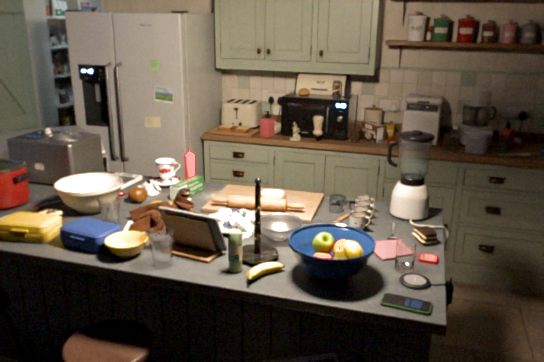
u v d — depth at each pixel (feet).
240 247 5.742
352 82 13.116
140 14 11.496
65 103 18.786
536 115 12.097
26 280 7.704
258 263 5.960
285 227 7.094
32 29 15.802
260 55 12.528
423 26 11.758
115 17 11.694
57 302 7.649
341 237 6.080
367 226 7.166
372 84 12.987
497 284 11.615
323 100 11.882
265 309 6.610
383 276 5.795
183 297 6.939
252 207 7.486
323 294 5.404
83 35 12.065
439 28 11.658
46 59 16.506
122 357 5.782
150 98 12.033
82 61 12.275
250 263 5.963
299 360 5.732
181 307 6.998
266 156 12.336
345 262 5.243
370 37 12.673
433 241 6.585
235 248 5.713
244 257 6.066
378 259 6.198
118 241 6.328
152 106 12.078
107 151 12.812
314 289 5.500
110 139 12.683
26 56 15.505
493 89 12.205
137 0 14.210
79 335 6.160
